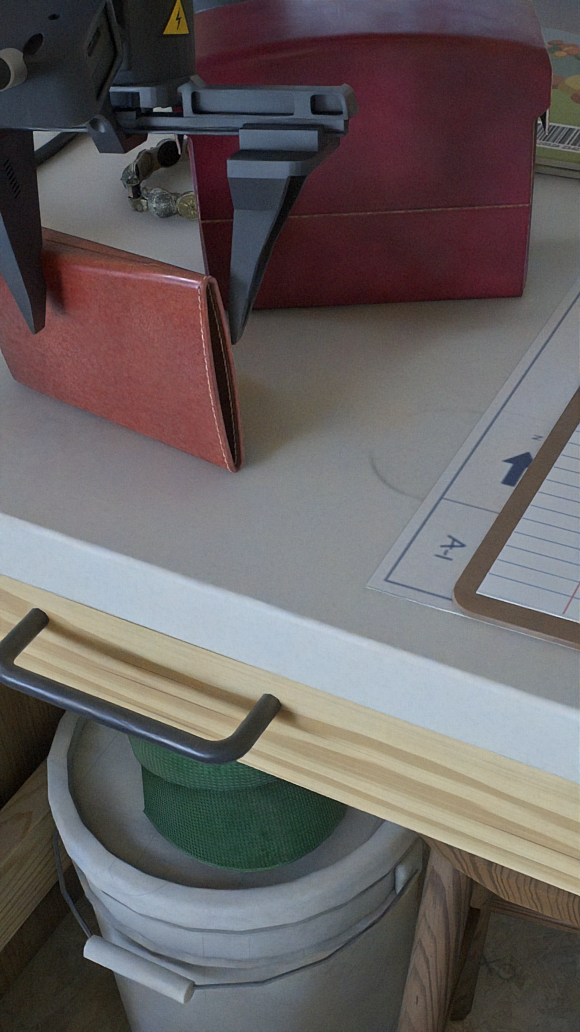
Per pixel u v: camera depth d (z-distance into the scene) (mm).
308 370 681
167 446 644
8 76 462
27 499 623
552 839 614
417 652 543
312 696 637
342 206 684
